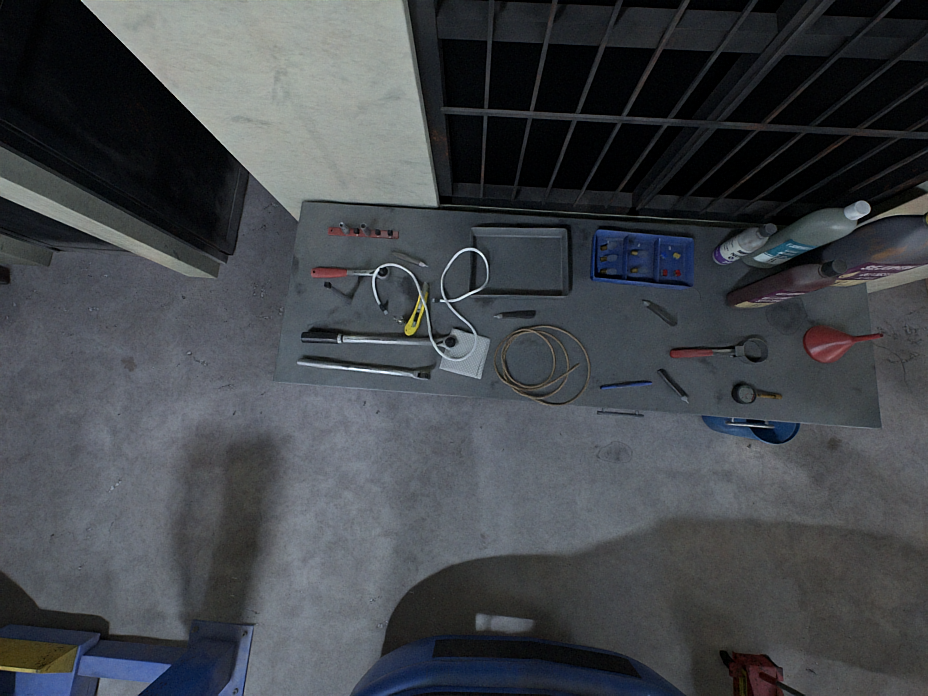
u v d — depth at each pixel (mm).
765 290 769
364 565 1589
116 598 1585
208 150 1631
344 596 1570
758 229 776
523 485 1632
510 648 1215
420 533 1607
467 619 1546
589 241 920
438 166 833
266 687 1518
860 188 854
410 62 545
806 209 928
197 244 1638
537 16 505
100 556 1615
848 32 491
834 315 876
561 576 1567
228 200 1781
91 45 1128
